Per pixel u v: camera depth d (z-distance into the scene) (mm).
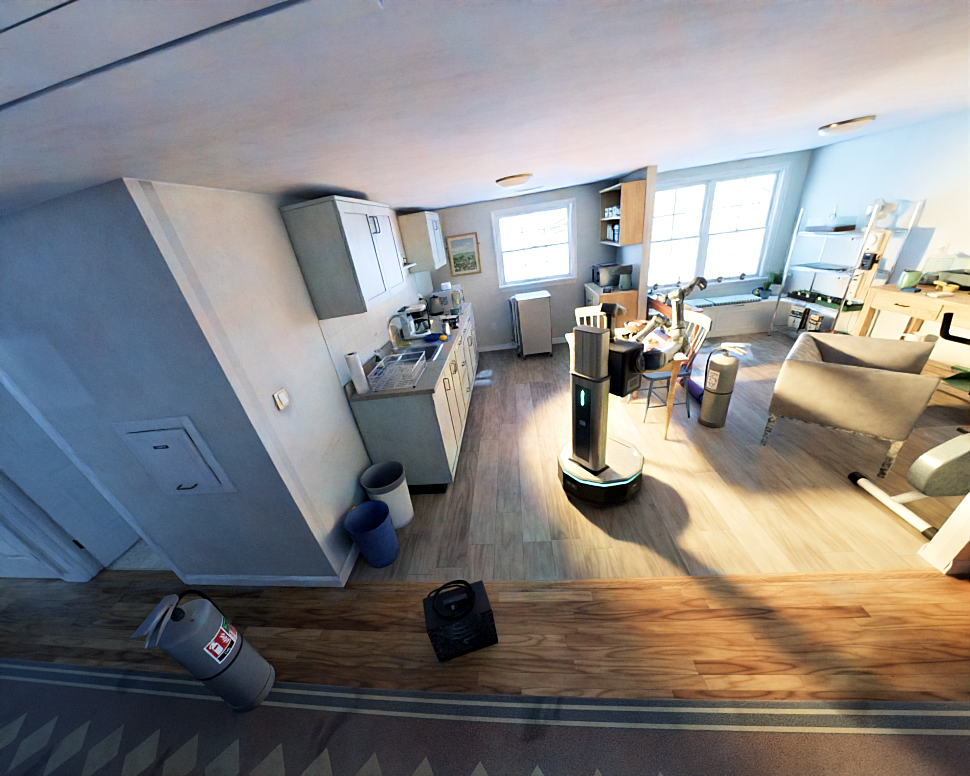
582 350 1897
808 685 1277
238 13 453
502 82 859
